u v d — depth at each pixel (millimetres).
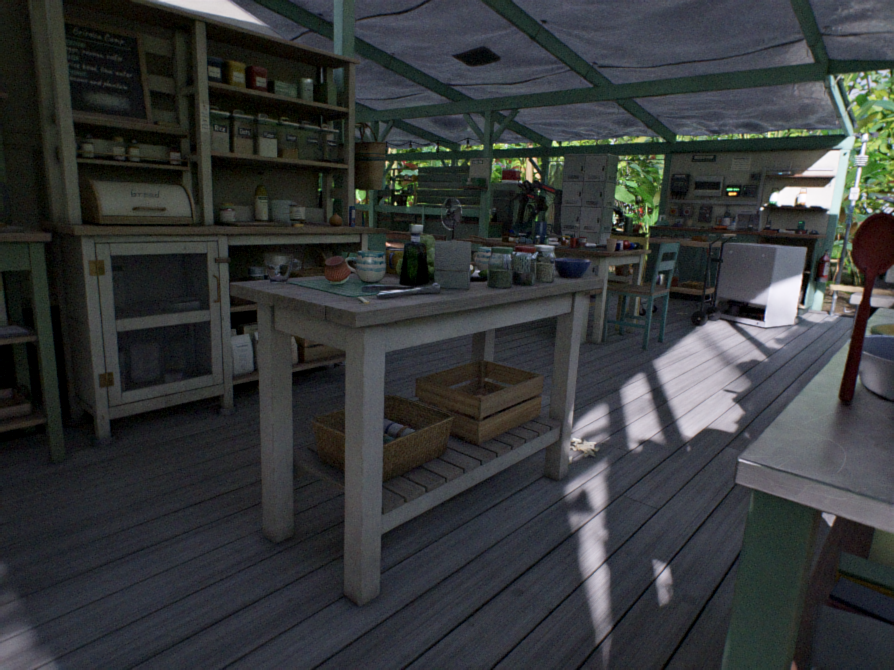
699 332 5269
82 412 2592
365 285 1650
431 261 1791
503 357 4075
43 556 1647
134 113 2509
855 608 838
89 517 1854
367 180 3256
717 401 3308
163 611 1452
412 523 1903
